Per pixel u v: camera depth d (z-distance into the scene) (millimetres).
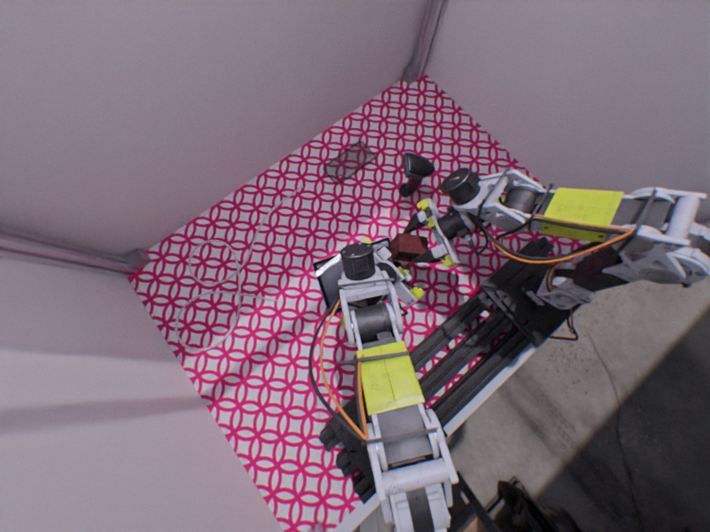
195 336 688
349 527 598
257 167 766
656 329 1544
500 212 427
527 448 1397
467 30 690
